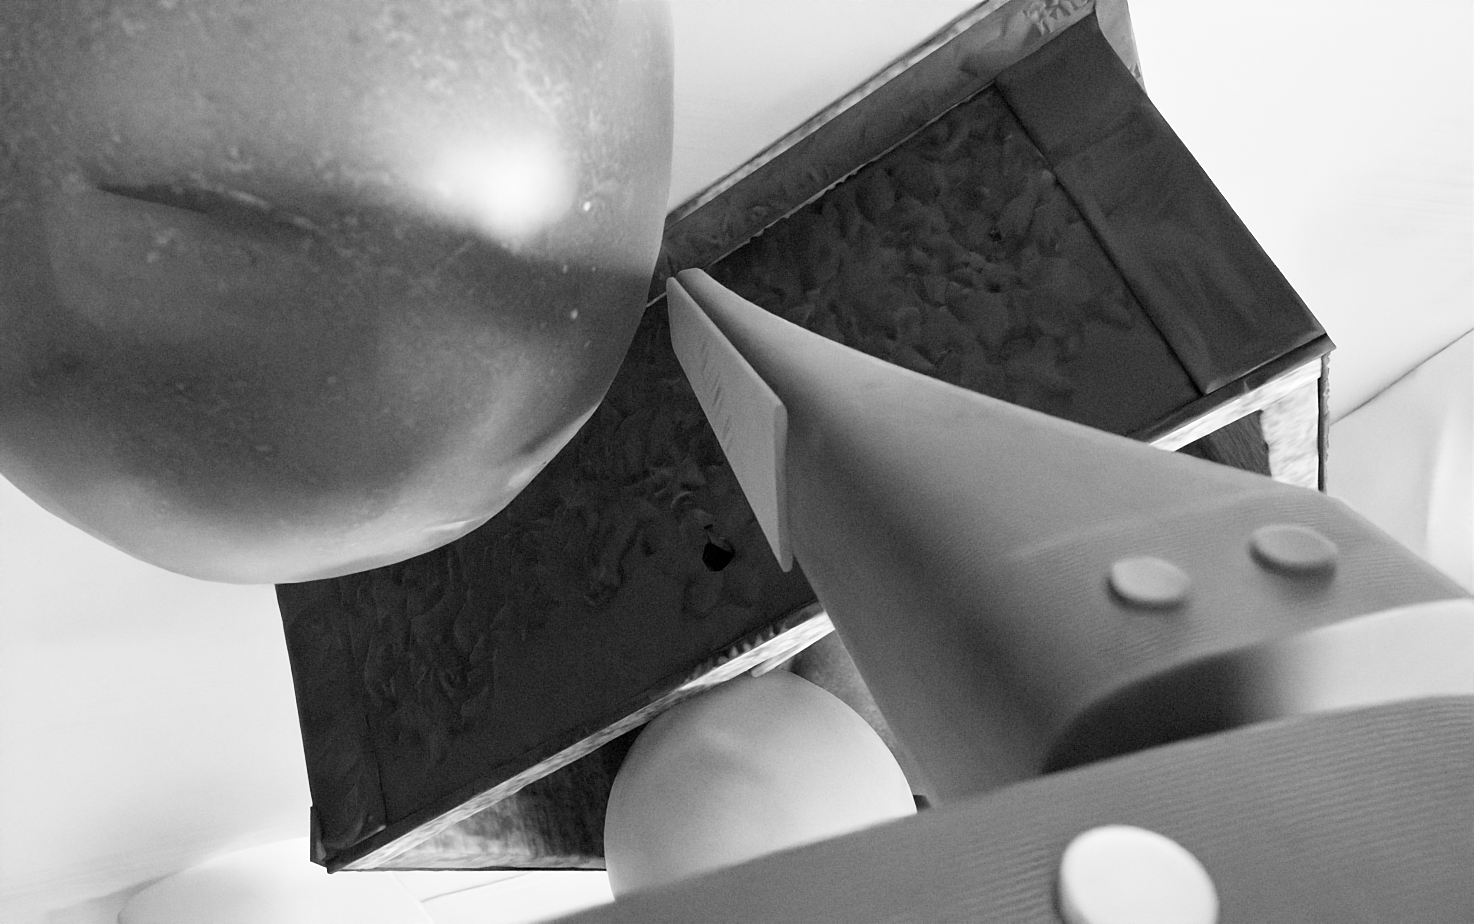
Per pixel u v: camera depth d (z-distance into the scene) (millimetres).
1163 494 75
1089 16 172
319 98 86
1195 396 150
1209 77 205
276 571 112
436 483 107
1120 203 162
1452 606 65
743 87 169
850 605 90
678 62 161
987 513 75
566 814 242
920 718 79
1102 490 76
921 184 177
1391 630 65
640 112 105
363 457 100
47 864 327
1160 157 162
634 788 167
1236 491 74
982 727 68
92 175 85
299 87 85
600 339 113
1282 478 183
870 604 85
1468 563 351
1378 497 369
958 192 174
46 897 348
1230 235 154
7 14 84
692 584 174
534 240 98
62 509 106
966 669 70
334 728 196
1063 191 167
